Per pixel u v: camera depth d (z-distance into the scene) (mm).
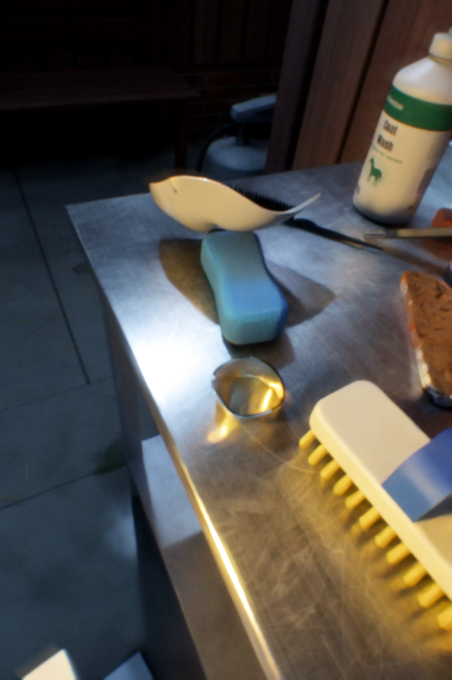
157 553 1078
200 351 410
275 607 274
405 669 259
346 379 405
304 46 888
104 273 470
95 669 914
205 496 317
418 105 488
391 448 296
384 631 271
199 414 363
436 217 604
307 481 333
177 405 367
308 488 329
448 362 416
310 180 664
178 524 913
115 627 967
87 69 2044
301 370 407
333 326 451
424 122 496
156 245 513
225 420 362
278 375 353
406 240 577
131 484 1103
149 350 404
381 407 318
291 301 471
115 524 1113
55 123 2252
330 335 442
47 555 1049
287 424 365
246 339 406
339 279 506
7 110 1679
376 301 486
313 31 859
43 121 2221
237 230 450
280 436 357
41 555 1048
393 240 574
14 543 1060
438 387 390
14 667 903
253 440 352
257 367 368
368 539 308
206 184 397
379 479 279
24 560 1037
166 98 1920
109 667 919
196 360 402
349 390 326
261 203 580
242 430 357
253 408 373
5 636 936
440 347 428
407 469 257
